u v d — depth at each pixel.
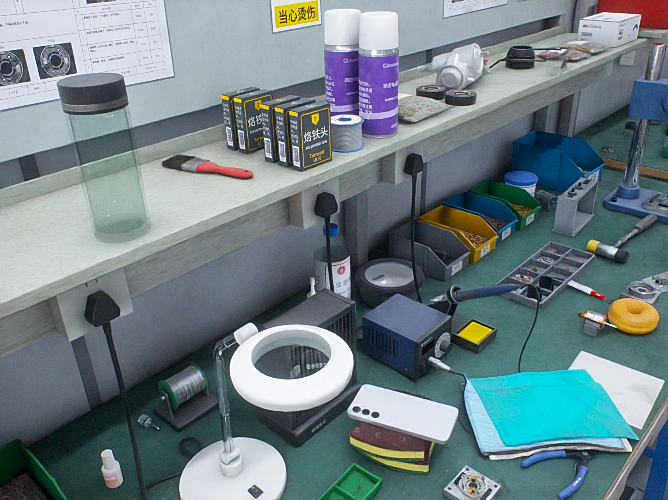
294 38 1.112
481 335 1.205
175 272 0.860
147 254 0.723
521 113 1.506
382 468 0.946
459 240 1.483
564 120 2.206
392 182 1.141
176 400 1.013
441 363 1.109
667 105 1.593
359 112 1.045
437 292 1.389
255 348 0.698
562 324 1.266
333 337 0.712
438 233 1.519
